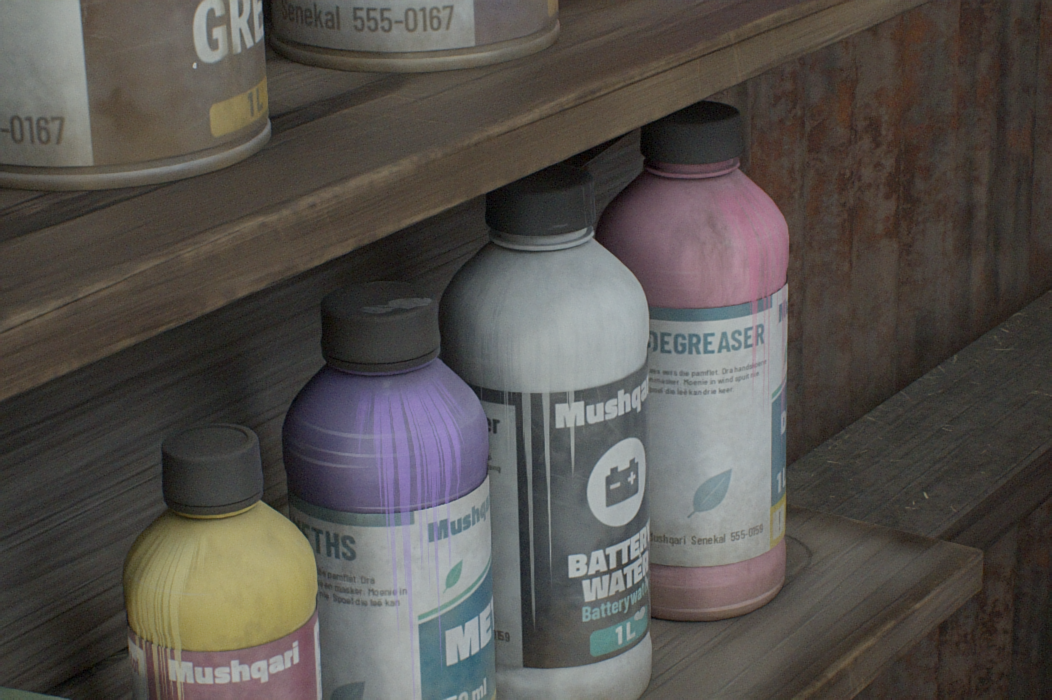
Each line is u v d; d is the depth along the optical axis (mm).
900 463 1870
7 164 799
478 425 993
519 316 1045
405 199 820
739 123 1151
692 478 1171
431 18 920
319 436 976
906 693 2171
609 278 1061
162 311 734
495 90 899
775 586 1212
